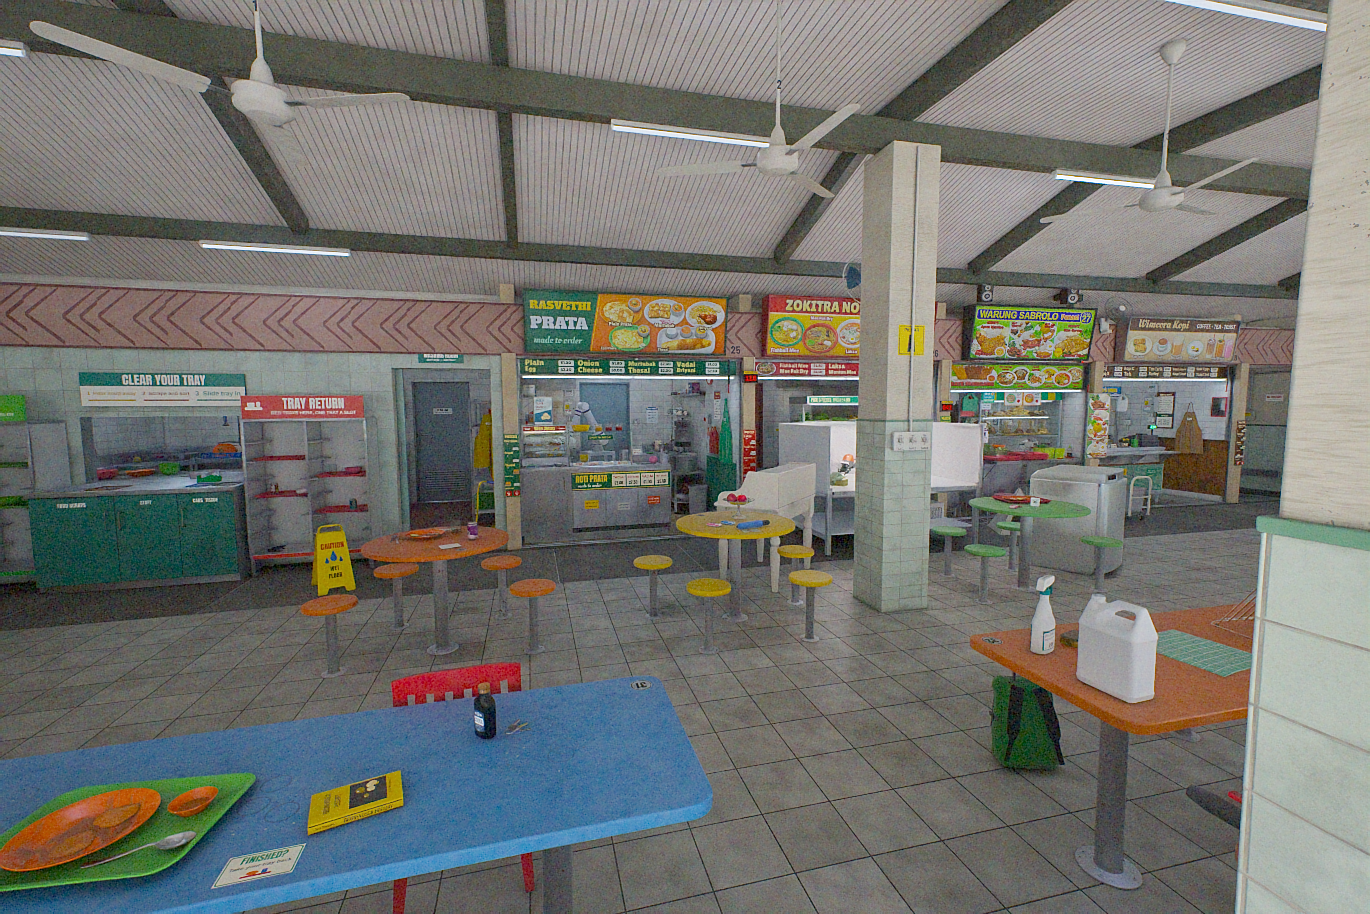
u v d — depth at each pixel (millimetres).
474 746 1530
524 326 6331
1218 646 2137
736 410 7428
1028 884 2005
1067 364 8479
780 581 5380
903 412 4470
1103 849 2053
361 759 1481
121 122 4336
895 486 4498
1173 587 5178
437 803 1315
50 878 1122
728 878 2028
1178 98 4568
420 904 1937
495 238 6037
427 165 4972
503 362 6424
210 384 5804
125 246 5709
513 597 4981
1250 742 670
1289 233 7396
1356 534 578
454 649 3916
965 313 7873
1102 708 1708
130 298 5589
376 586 5318
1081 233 6938
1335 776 602
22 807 1329
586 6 3451
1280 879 649
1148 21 3644
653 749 1510
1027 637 2219
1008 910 1904
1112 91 4445
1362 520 582
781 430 7271
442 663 3721
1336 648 597
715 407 8248
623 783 1376
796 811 2355
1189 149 5020
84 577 5190
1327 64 600
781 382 10981
